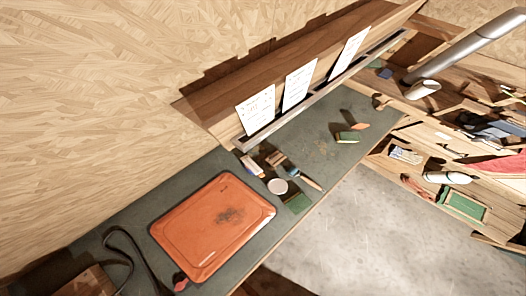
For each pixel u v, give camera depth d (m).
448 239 1.135
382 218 1.195
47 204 0.243
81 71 0.136
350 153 0.551
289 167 0.526
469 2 0.568
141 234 0.433
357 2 0.359
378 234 1.146
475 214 1.035
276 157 0.514
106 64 0.143
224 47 0.216
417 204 1.243
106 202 0.364
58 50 0.117
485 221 1.007
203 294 0.377
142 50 0.153
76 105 0.155
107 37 0.129
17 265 0.336
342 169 0.524
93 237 0.429
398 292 0.999
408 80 0.626
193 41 0.180
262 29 0.235
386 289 1.005
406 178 1.132
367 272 1.044
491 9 0.552
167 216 0.448
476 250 1.106
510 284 1.022
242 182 0.498
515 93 0.567
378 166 1.219
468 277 1.037
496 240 0.998
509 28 0.393
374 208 1.227
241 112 0.183
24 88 0.122
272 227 0.444
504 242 0.994
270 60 0.283
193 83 0.234
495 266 1.065
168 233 0.429
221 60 0.232
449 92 0.638
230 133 0.227
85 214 0.346
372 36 0.305
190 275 0.386
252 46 0.251
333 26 0.337
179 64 0.192
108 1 0.113
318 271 1.045
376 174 1.352
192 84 0.234
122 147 0.247
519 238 1.016
